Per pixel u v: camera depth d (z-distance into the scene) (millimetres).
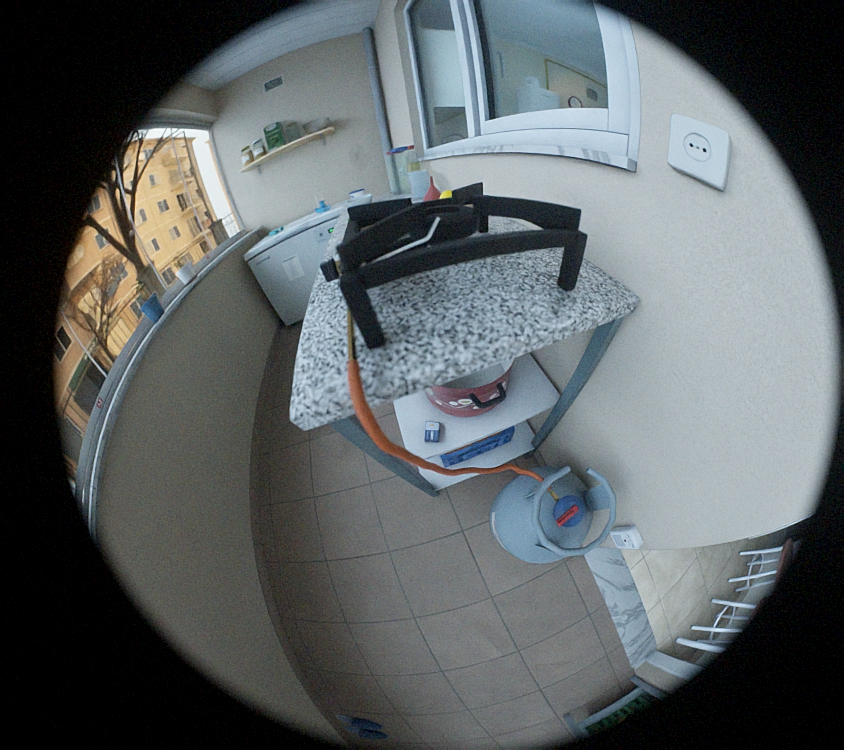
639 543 314
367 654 368
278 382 1382
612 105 125
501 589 589
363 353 238
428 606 562
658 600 313
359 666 306
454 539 753
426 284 314
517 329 238
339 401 202
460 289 296
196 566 227
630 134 142
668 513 252
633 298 264
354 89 768
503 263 338
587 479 566
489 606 544
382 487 916
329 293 340
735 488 107
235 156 741
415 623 505
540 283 294
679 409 240
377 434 193
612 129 169
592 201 273
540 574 605
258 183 1091
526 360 677
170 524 228
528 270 319
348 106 900
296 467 981
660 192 148
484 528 771
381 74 680
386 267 178
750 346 97
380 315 278
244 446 923
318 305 321
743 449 107
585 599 475
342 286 173
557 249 372
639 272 255
